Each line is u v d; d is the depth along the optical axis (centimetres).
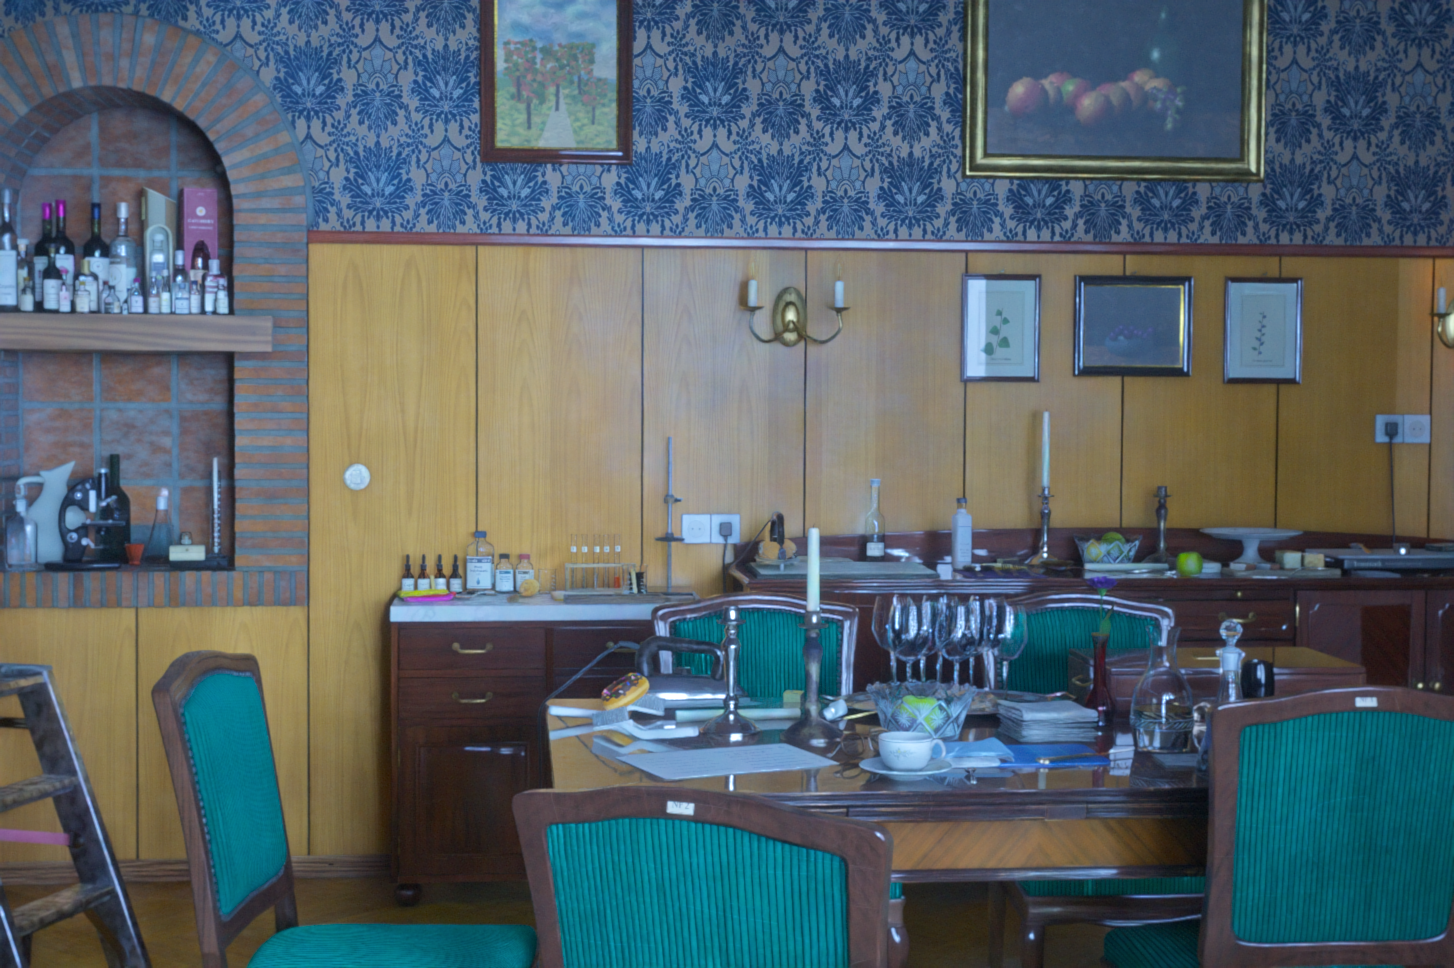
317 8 571.7
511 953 324.0
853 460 591.9
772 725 375.4
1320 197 605.7
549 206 581.1
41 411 603.2
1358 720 294.5
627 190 583.3
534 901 227.2
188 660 318.6
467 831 543.4
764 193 587.6
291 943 322.1
